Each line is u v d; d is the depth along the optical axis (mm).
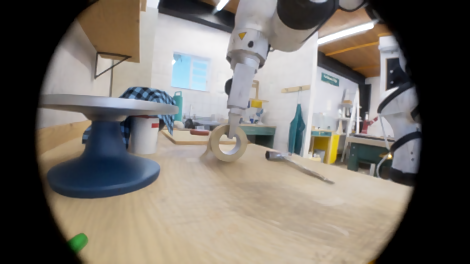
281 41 360
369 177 310
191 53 2856
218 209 170
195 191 208
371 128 5430
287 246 121
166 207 165
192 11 2643
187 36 2768
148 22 1208
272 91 3249
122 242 109
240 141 369
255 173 300
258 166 349
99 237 108
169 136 643
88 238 104
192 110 2959
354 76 5185
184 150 454
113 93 1168
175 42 2693
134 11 406
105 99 139
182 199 185
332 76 4738
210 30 2938
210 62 3086
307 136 2587
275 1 347
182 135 698
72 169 175
